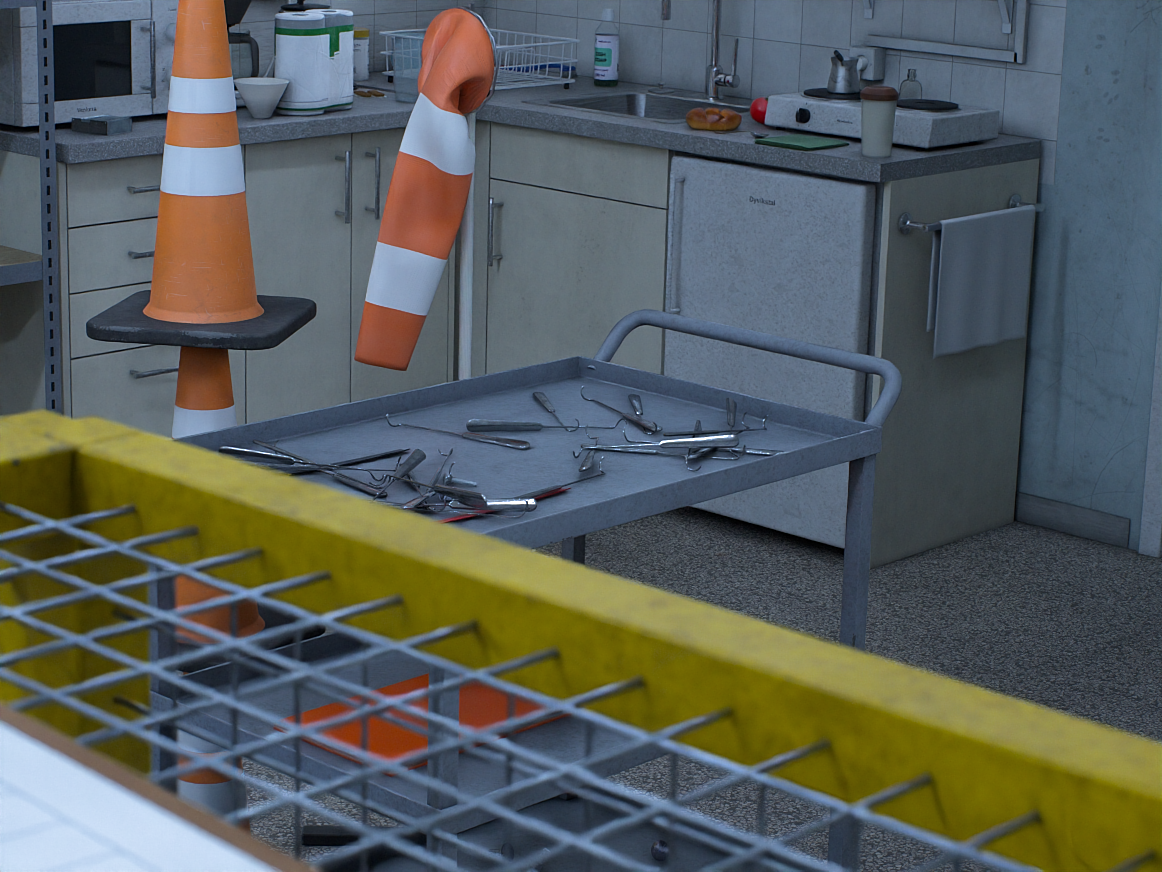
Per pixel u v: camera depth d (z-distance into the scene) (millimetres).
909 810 527
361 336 3896
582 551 3886
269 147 5860
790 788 514
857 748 534
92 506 706
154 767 3367
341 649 3596
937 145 5676
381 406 3563
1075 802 499
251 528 660
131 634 734
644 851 3793
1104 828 495
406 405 3597
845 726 535
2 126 5651
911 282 5633
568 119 6068
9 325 5671
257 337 3491
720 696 558
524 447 3420
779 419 3593
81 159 5442
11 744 513
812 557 5802
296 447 3402
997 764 510
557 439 3480
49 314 5458
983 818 514
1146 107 5717
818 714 540
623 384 3785
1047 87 5884
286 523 650
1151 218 5755
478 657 609
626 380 3780
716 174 5798
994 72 5975
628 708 578
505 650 602
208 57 3507
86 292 5568
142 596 735
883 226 5542
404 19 6868
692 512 6126
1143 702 4947
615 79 6638
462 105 3887
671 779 588
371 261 6156
